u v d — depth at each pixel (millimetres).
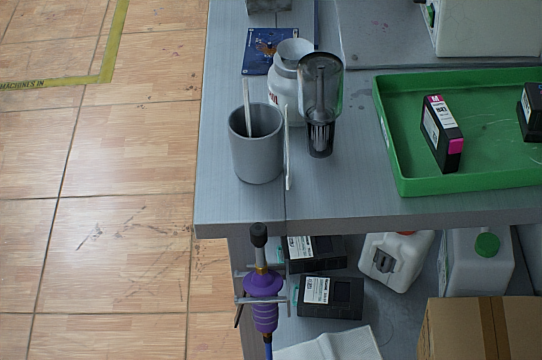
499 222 840
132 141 2221
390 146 868
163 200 2047
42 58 2550
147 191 2074
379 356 1476
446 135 824
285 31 1075
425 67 1009
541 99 870
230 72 1017
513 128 911
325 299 1528
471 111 936
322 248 1627
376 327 1526
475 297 1340
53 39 2630
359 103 960
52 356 1702
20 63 2538
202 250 1919
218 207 845
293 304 1554
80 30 2659
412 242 1466
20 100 2390
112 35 2618
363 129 926
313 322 1543
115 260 1905
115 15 2711
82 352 1710
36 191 2091
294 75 880
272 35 1069
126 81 2427
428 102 866
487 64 1004
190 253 1914
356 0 1119
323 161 889
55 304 1811
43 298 1824
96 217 2013
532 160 870
